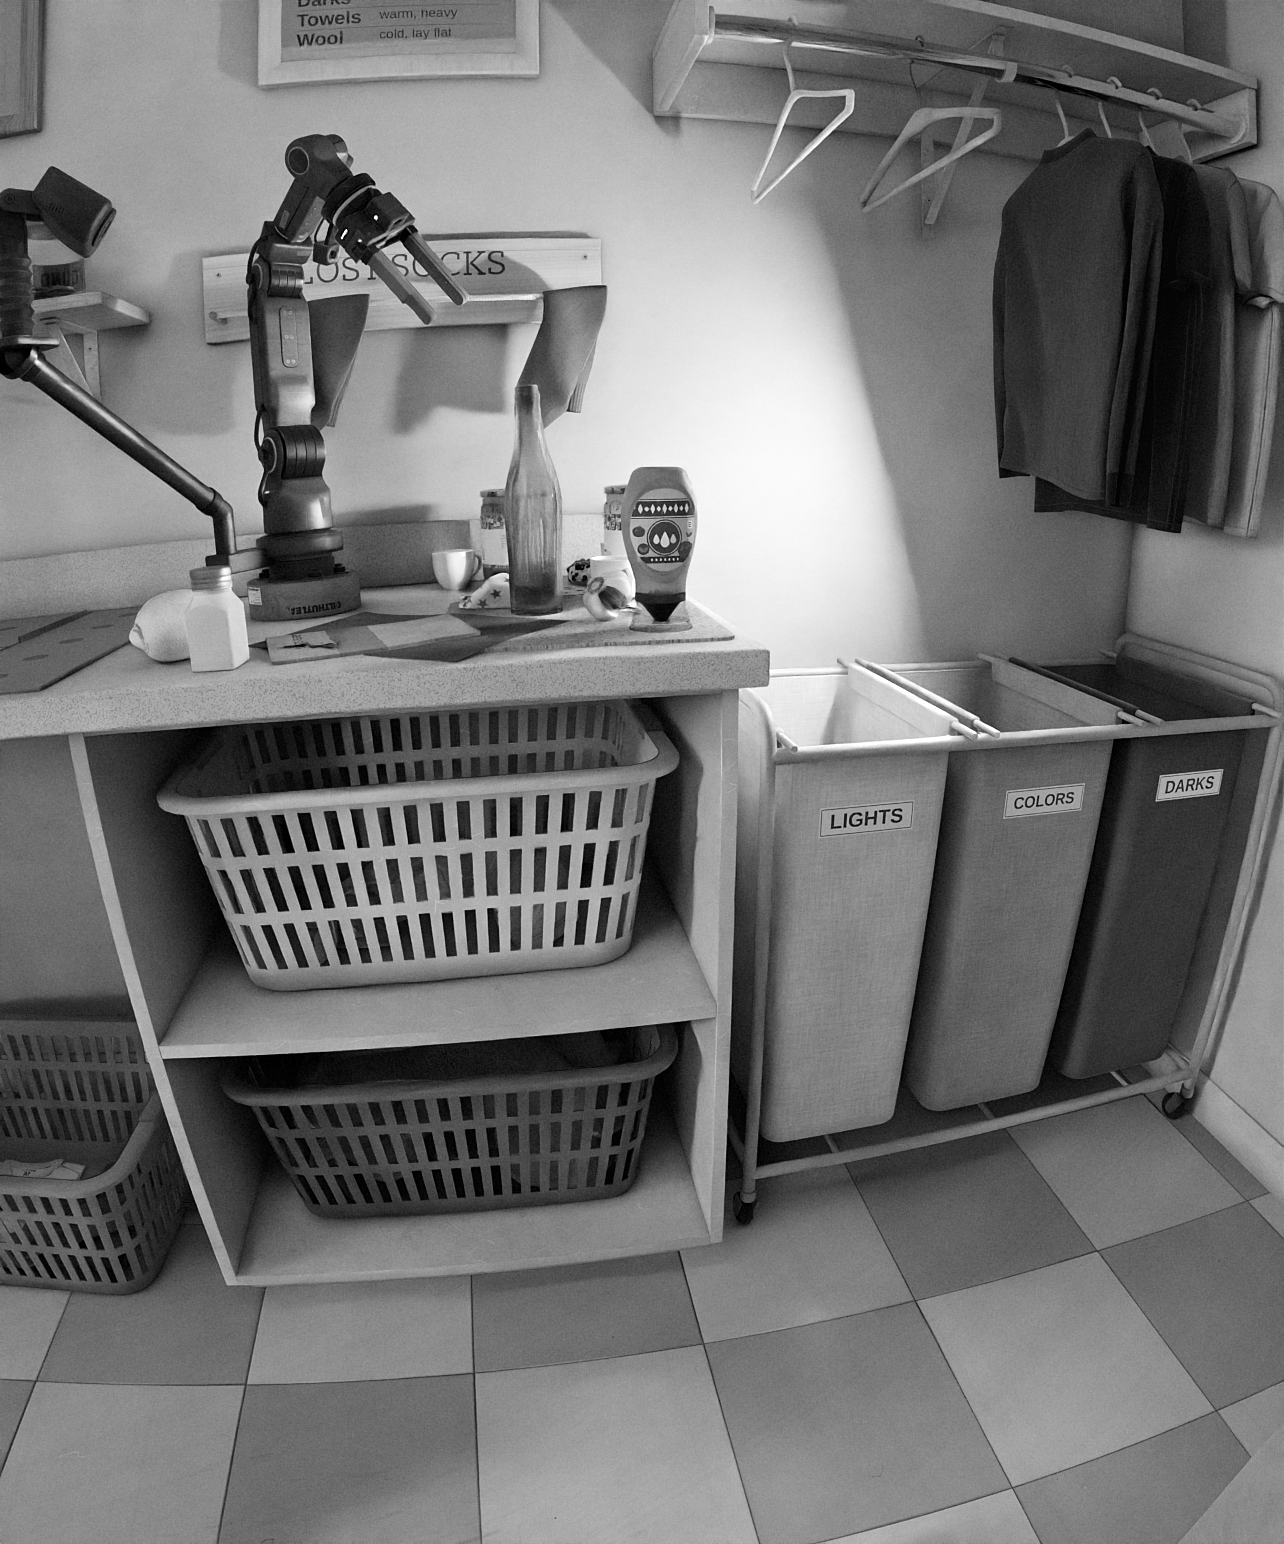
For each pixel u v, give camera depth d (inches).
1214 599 54.16
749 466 55.81
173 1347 40.96
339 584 43.46
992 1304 44.25
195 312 47.04
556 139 47.44
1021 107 49.90
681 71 41.32
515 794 38.96
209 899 46.15
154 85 42.06
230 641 31.63
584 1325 44.38
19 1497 31.16
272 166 45.11
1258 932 51.82
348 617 42.21
